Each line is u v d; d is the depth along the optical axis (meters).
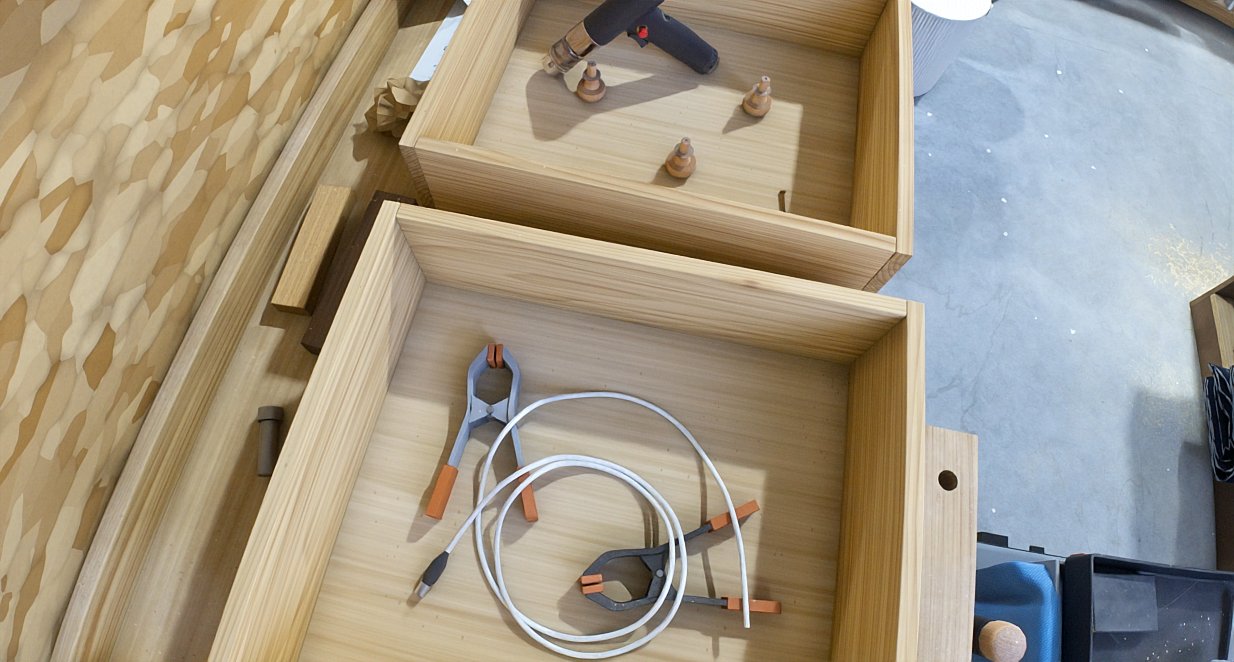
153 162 0.514
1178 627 0.656
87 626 0.489
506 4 0.682
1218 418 1.391
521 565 0.509
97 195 0.462
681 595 0.477
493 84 0.707
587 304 0.584
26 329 0.419
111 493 0.536
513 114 0.706
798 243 0.529
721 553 0.516
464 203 0.601
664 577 0.487
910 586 0.398
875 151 0.619
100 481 0.520
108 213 0.477
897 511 0.428
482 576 0.504
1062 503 1.424
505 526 0.521
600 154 0.685
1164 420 1.516
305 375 0.644
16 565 0.431
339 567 0.503
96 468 0.513
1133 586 0.657
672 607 0.477
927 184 1.809
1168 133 1.955
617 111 0.711
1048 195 1.811
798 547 0.519
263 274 0.677
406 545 0.512
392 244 0.514
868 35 0.726
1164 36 2.187
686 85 0.731
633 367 0.583
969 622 0.505
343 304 0.473
